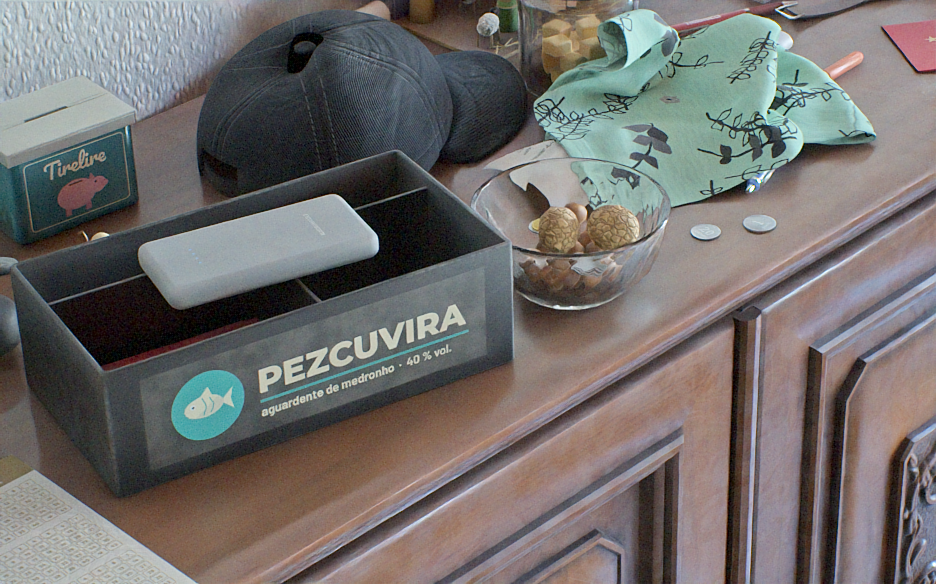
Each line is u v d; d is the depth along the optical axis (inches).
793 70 72.40
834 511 77.67
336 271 61.42
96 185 66.79
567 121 70.01
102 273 59.79
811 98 70.71
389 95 67.24
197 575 53.41
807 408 73.46
